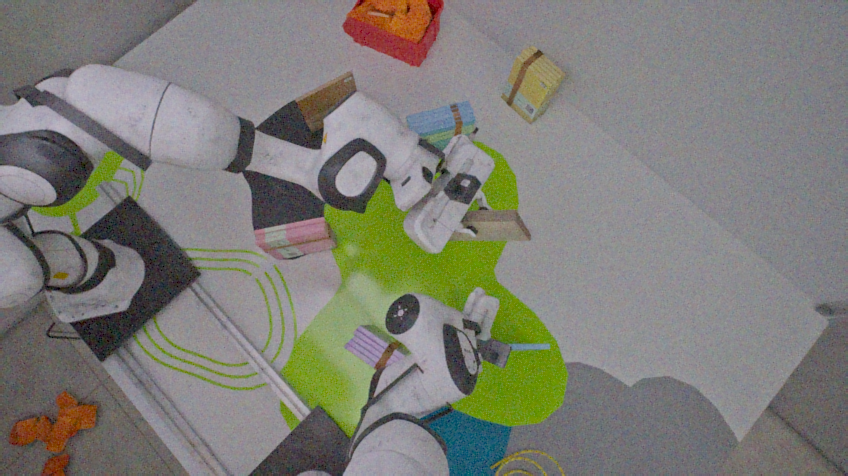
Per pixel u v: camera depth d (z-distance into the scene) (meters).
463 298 1.124
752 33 0.773
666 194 1.193
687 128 1.023
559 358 1.087
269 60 1.301
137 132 0.570
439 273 1.141
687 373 1.077
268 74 1.289
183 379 1.077
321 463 0.996
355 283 1.135
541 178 1.205
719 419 1.051
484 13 1.254
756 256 1.149
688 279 1.135
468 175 0.706
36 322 1.878
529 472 1.023
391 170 0.715
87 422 1.750
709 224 1.171
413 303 0.702
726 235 1.164
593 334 1.101
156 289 1.096
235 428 1.049
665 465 1.026
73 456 1.747
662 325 1.106
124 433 1.767
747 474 1.723
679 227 1.170
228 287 1.133
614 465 1.026
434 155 0.729
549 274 1.139
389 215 1.180
